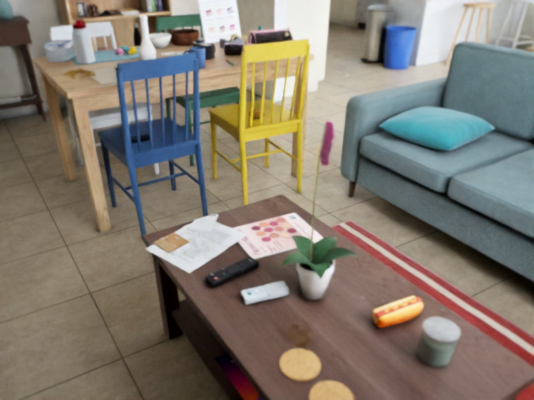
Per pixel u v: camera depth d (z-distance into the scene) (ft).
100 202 8.061
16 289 7.027
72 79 7.536
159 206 9.133
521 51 7.541
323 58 15.258
